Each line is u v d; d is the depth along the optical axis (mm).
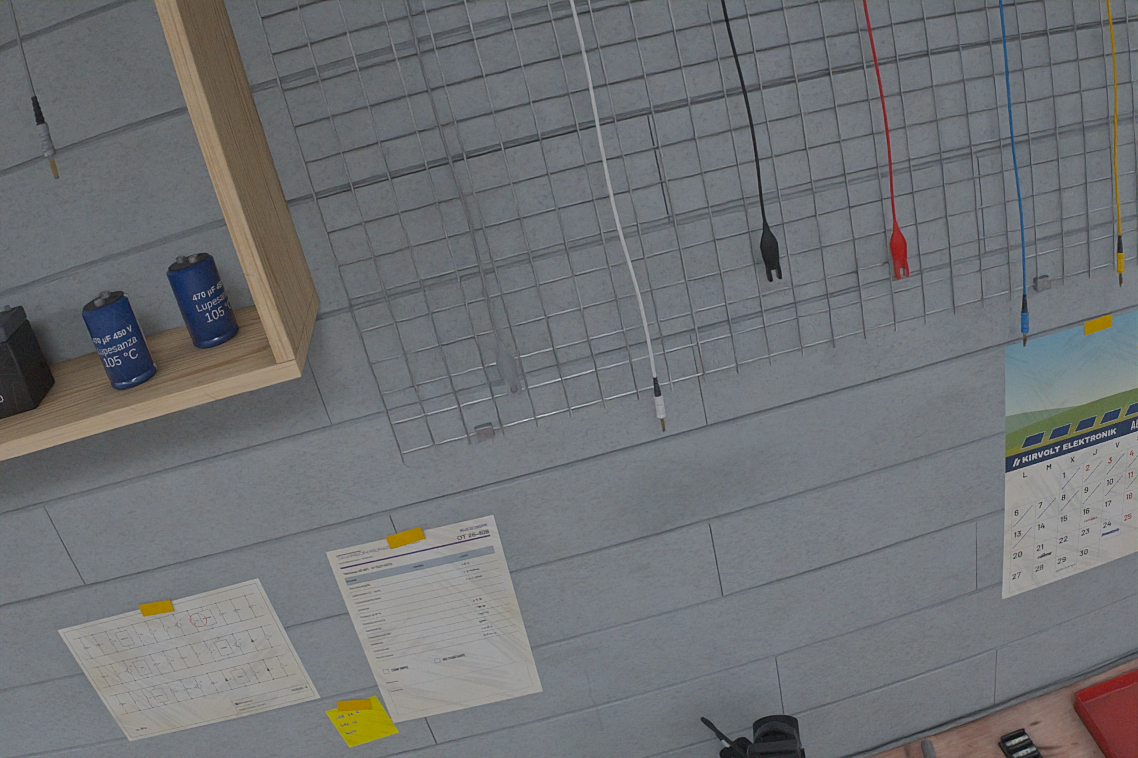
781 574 1346
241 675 1293
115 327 923
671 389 1197
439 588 1276
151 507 1176
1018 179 1087
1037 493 1355
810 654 1415
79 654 1247
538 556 1278
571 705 1391
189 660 1273
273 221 962
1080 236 1199
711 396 1217
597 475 1241
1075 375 1282
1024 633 1471
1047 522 1381
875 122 1103
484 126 1048
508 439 1204
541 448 1215
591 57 1033
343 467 1189
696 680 1405
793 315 1188
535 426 1202
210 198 1037
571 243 1115
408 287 1109
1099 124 1142
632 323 1164
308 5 969
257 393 1135
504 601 1297
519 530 1258
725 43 1044
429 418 1179
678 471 1255
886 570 1371
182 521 1189
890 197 1136
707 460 1254
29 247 1025
